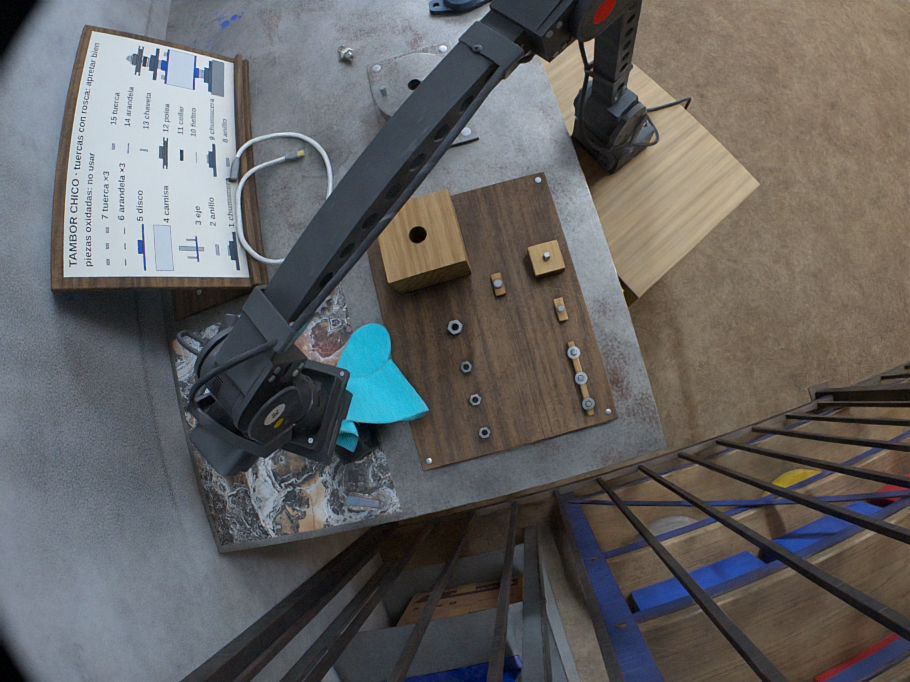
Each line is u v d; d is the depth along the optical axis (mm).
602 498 1346
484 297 733
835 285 1531
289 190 758
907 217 1552
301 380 489
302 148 764
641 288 840
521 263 737
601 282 743
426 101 341
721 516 747
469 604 1171
